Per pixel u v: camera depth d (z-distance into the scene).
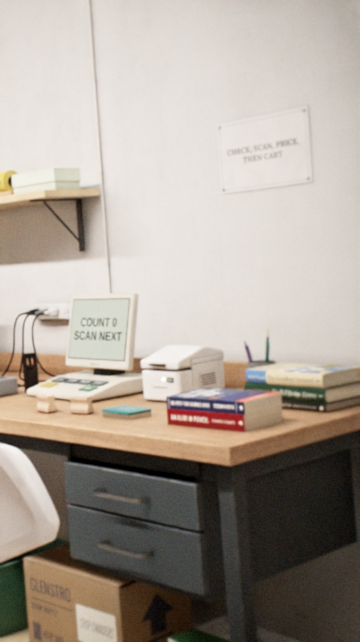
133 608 2.600
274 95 2.630
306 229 2.585
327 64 2.499
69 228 3.207
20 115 3.471
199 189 2.857
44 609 2.814
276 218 2.656
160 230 2.990
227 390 2.252
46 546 3.243
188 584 2.095
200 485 2.066
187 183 2.891
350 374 2.302
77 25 3.205
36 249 3.461
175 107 2.904
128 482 2.213
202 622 2.990
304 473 2.291
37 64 3.377
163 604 2.674
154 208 3.002
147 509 2.173
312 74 2.535
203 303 2.880
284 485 2.243
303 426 2.098
